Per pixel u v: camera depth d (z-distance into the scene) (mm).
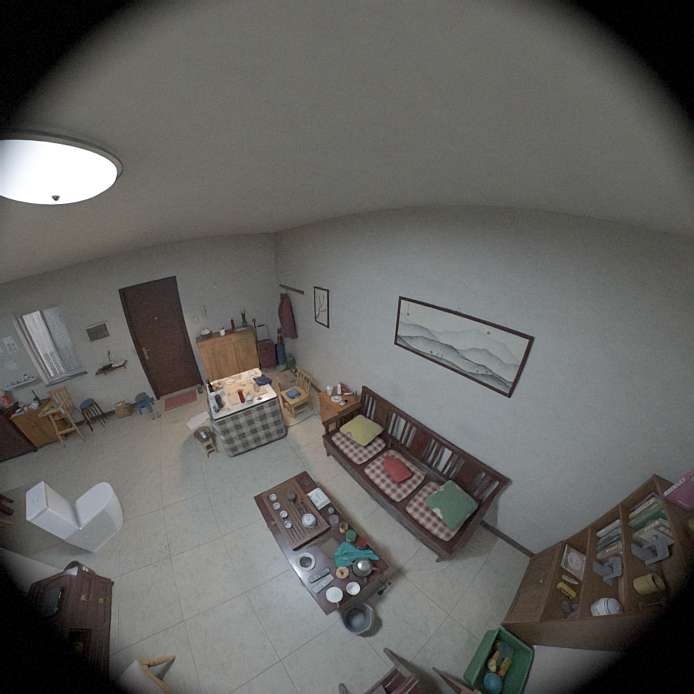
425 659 568
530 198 682
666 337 406
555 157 317
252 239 3342
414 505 1492
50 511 523
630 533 397
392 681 374
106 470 1555
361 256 2008
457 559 1271
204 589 901
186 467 2017
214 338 3236
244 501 1800
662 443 419
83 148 167
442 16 86
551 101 159
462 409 1560
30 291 1109
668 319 389
